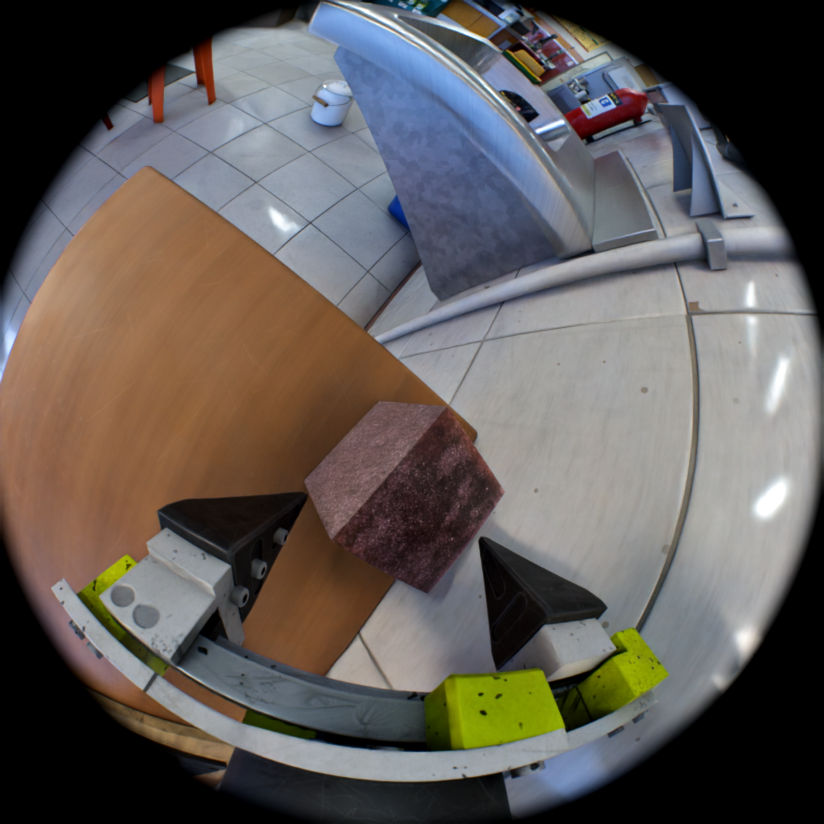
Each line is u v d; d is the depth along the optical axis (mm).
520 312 241
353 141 801
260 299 104
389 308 823
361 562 142
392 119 165
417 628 124
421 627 122
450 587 130
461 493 97
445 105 120
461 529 100
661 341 104
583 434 125
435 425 88
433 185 239
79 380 54
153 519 79
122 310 65
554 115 233
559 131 257
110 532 63
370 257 936
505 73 182
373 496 77
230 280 94
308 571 125
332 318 124
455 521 97
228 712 80
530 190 170
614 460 102
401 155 211
